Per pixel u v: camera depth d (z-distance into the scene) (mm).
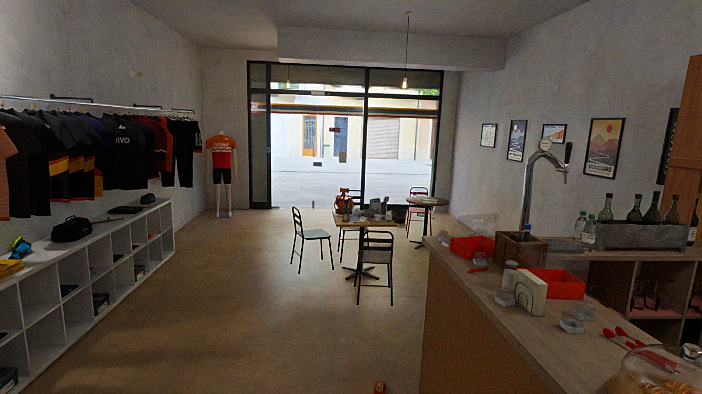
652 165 3254
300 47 5607
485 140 6509
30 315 2676
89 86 3824
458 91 7831
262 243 5789
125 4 4501
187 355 2976
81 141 2821
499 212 5978
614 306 2274
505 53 5859
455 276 1782
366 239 3794
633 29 3476
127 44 4563
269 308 3772
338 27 5511
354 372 2838
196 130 5650
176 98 6156
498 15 4678
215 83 7489
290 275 4607
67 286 3095
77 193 2898
